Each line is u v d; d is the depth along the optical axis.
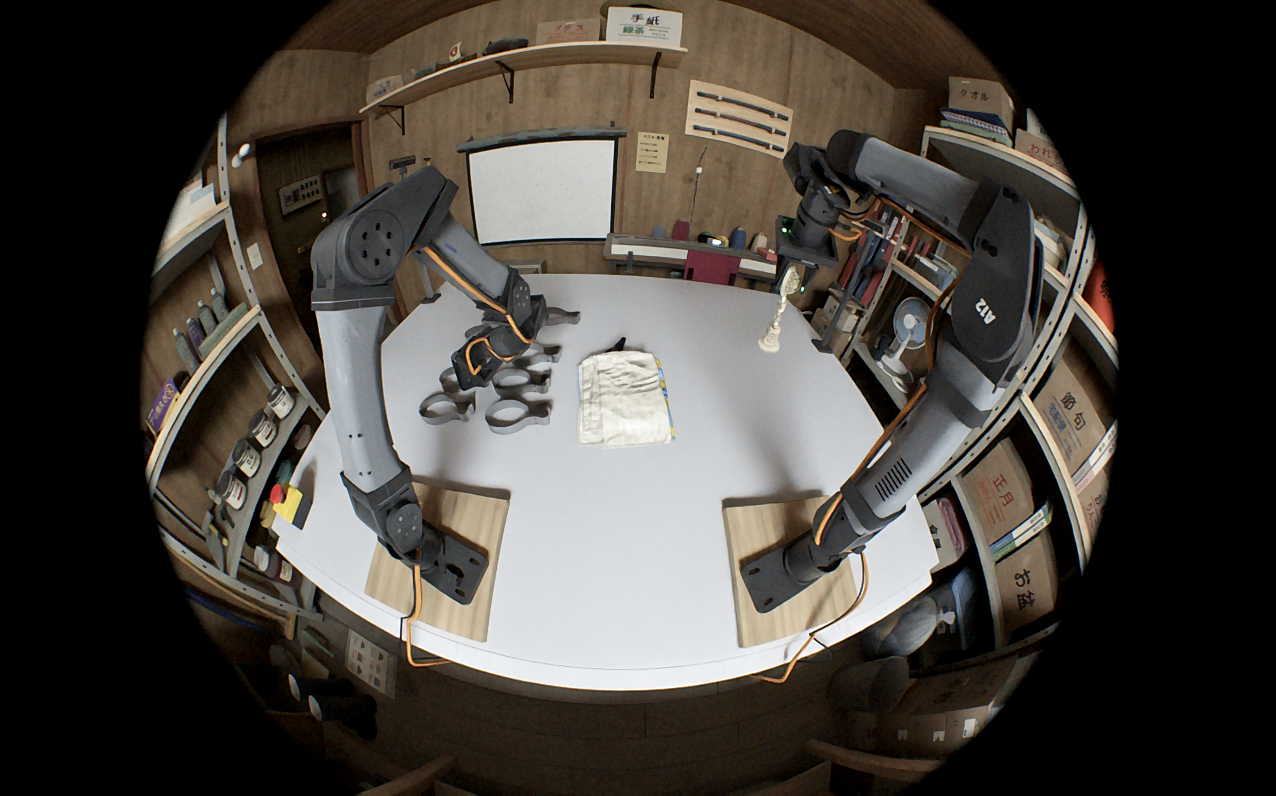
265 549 0.282
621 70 0.819
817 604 0.252
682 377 0.596
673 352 0.659
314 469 0.321
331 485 0.313
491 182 1.236
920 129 0.502
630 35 0.536
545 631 0.247
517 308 0.374
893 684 0.264
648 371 0.540
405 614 0.205
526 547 0.326
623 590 0.297
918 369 1.080
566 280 0.934
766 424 0.513
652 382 0.521
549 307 0.742
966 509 0.452
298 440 0.622
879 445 0.175
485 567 0.277
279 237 0.873
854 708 0.274
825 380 0.632
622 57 0.707
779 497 0.399
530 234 1.508
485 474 0.399
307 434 0.659
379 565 0.240
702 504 0.392
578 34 0.524
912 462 0.144
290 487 0.232
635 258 1.217
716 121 1.019
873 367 1.109
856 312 1.272
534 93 0.881
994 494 0.343
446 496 0.344
